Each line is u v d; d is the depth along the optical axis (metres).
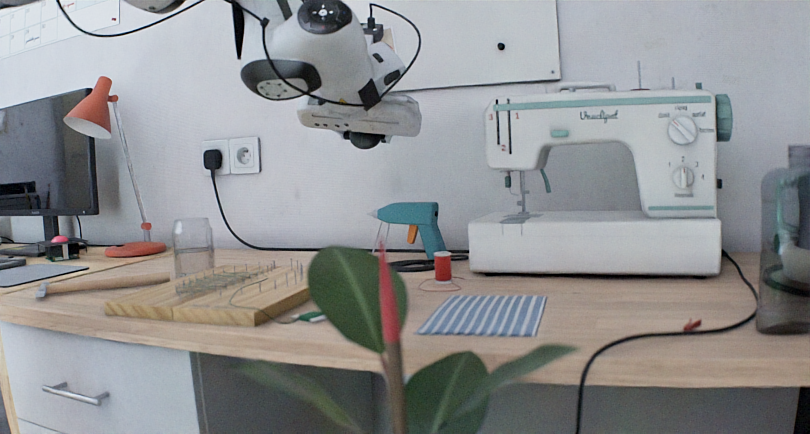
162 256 1.353
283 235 1.378
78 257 1.331
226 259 1.251
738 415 1.058
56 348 0.852
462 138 1.207
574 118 0.899
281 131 1.352
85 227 1.615
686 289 0.775
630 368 0.532
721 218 1.042
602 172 1.116
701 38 1.020
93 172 1.365
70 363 0.843
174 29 1.434
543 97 0.914
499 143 0.948
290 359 0.661
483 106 1.185
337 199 1.320
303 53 0.796
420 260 1.109
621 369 0.535
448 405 0.483
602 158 1.113
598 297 0.771
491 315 0.711
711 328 0.593
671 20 1.036
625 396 1.139
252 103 1.372
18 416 0.920
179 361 0.758
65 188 1.400
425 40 1.202
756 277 0.806
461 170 1.215
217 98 1.406
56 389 0.815
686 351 0.532
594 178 1.123
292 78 0.811
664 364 0.520
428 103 1.224
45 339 0.860
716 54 1.013
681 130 0.822
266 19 0.807
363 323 0.460
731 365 0.497
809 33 0.940
